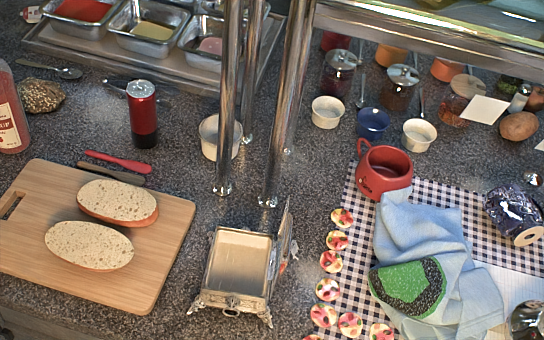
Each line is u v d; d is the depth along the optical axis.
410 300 0.963
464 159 1.280
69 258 0.938
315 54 1.488
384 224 1.090
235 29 0.836
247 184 1.159
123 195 1.046
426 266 0.992
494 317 0.986
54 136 1.190
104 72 1.346
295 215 1.118
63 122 1.221
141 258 0.992
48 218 1.027
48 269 0.958
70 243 0.957
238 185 1.155
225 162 1.061
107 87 1.311
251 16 0.998
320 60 1.473
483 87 1.305
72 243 0.957
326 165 1.220
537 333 0.927
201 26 1.398
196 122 1.266
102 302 0.940
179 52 1.382
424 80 1.463
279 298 0.991
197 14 1.386
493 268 1.083
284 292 1.000
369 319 0.982
